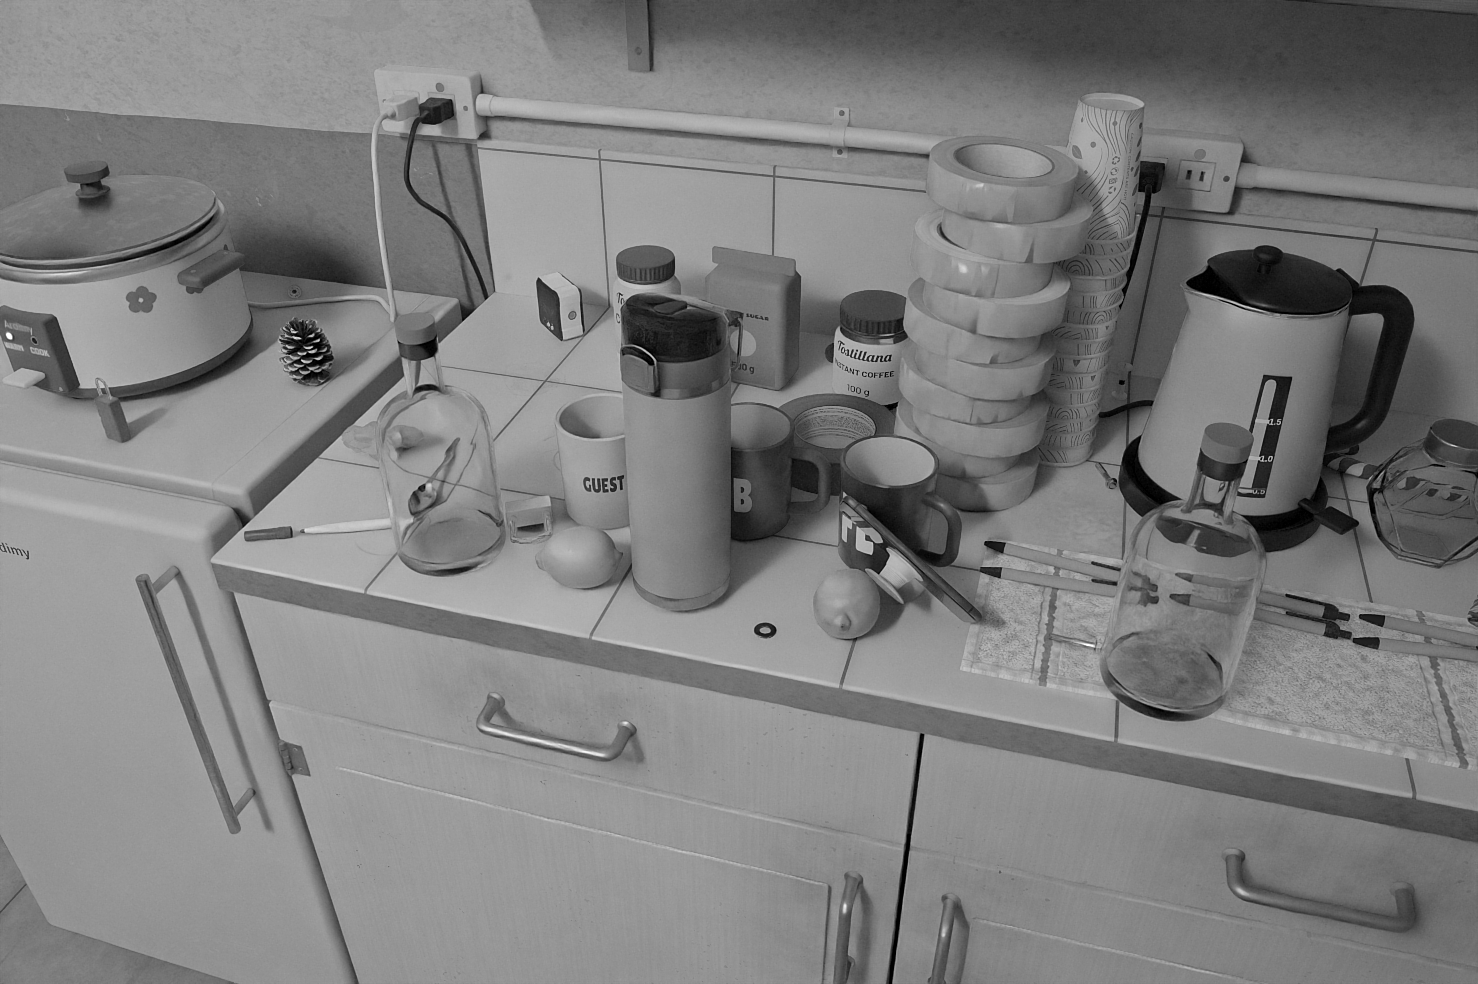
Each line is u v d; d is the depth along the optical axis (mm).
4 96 1506
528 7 1250
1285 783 816
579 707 993
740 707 939
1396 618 921
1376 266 1142
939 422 1027
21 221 1168
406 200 1424
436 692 1036
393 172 1408
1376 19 1037
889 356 1164
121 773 1313
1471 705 856
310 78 1369
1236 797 849
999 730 863
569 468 1014
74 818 1403
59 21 1420
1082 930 973
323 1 1310
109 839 1407
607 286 1398
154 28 1389
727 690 919
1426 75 1049
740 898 1070
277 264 1532
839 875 1020
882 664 902
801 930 1072
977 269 927
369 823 1173
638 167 1304
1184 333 991
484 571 995
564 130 1317
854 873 1010
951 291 949
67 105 1486
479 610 954
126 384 1203
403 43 1312
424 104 1283
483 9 1265
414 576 990
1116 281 1028
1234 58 1088
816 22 1176
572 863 1113
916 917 1023
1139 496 1053
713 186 1291
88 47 1429
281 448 1155
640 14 1212
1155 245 1192
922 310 985
